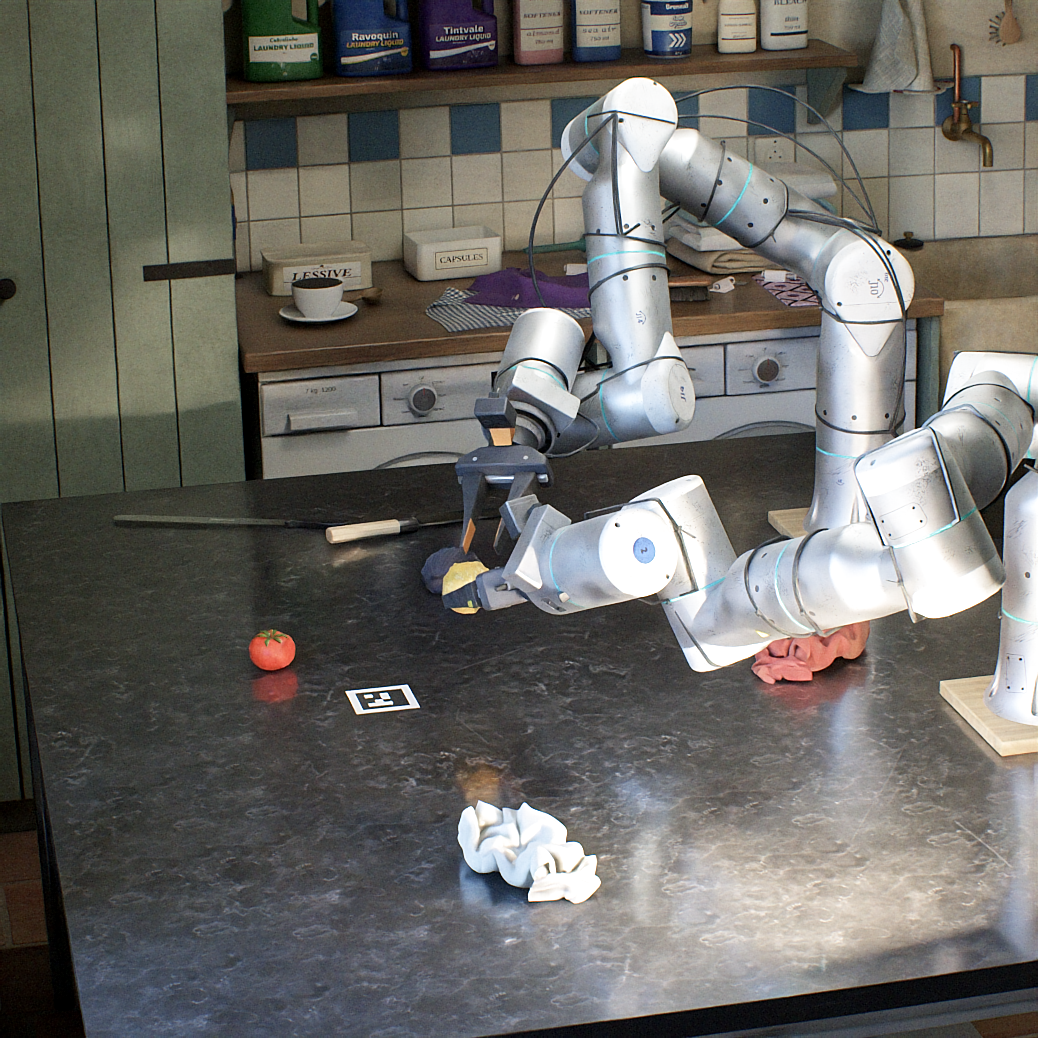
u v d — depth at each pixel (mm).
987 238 5839
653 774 3211
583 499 4201
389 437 5074
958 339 5309
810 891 2906
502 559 3947
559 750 3286
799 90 5654
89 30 4703
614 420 3673
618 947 2797
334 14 5250
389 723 3378
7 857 5062
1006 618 3287
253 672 3551
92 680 3536
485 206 5577
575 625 3686
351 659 3587
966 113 5688
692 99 5609
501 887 2936
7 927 4788
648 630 3661
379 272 5473
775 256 3887
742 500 4178
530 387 3577
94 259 4827
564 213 5620
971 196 5813
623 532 3093
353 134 5470
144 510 4205
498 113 5525
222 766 3263
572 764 3245
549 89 5544
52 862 4418
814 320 5126
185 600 3816
